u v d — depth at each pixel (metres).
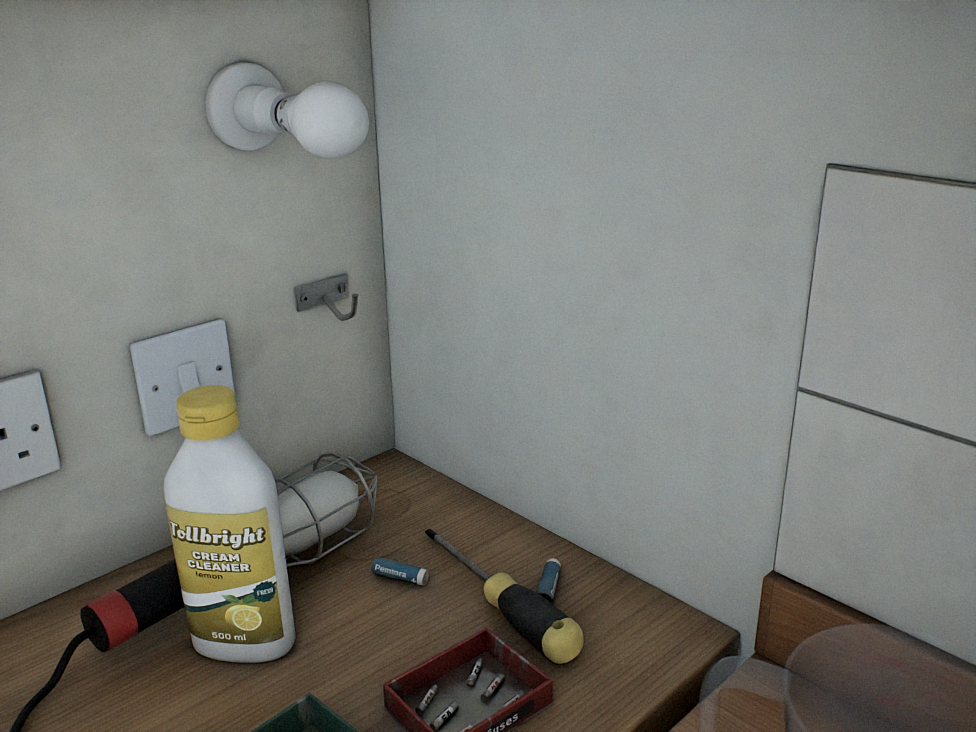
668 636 0.717
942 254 0.522
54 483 0.746
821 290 0.582
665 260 0.673
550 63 0.698
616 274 0.711
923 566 0.586
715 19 0.589
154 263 0.754
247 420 0.862
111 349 0.749
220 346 0.810
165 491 0.648
